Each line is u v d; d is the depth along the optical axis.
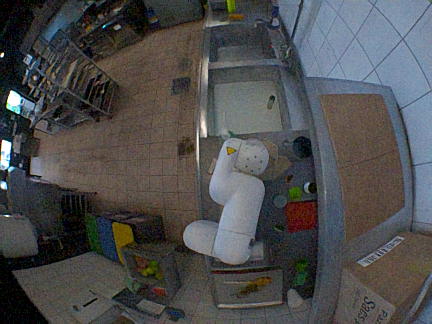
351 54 0.405
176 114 1.901
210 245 0.304
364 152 0.225
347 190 0.212
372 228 0.189
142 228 1.150
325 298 0.163
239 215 0.275
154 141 1.826
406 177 0.211
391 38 0.206
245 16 1.149
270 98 1.020
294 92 0.926
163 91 2.001
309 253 0.690
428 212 0.135
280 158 0.821
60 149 1.888
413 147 0.214
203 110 0.915
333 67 0.546
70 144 1.896
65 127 1.851
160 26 2.452
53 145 1.933
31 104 2.250
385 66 0.268
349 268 0.166
